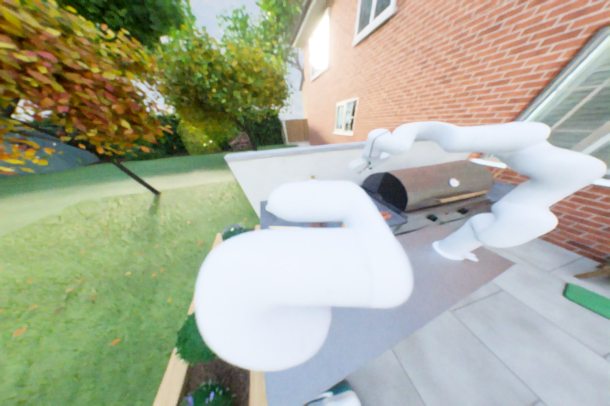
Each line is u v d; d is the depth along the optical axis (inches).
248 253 4.10
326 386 13.71
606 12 40.12
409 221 36.03
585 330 36.41
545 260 53.64
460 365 32.46
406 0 82.27
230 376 25.52
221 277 3.78
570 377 30.23
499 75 59.97
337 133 198.57
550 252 56.49
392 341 16.21
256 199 45.85
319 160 41.20
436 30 74.11
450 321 39.41
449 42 70.95
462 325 38.54
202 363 27.11
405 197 33.27
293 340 4.40
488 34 59.54
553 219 13.59
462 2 63.46
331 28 149.22
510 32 54.74
